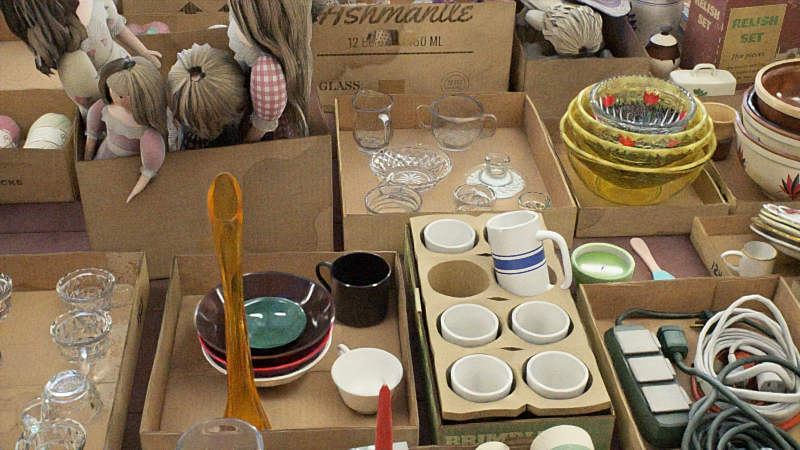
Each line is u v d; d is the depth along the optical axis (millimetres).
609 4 1986
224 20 2079
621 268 1425
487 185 1687
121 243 1414
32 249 1517
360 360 1258
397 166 1731
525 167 1738
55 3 1264
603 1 1979
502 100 1823
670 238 1578
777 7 1917
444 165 1737
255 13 1237
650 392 1229
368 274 1409
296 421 1223
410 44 1986
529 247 1306
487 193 1667
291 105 1365
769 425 1135
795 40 1969
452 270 1379
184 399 1250
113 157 1357
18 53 2070
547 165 1670
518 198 1656
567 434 1090
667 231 1578
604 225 1562
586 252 1448
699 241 1534
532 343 1243
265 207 1434
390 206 1628
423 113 1827
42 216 1589
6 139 1672
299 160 1405
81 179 1347
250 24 1250
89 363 1300
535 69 1835
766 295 1409
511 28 1838
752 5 1900
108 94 1312
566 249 1304
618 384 1212
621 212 1551
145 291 1396
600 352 1278
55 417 1220
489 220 1342
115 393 1182
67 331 1351
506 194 1665
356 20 1799
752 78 1992
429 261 1367
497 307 1288
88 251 1400
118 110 1311
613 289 1377
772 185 1602
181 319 1377
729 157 1783
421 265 1357
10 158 1570
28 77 1980
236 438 1116
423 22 1814
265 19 1248
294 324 1280
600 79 1854
